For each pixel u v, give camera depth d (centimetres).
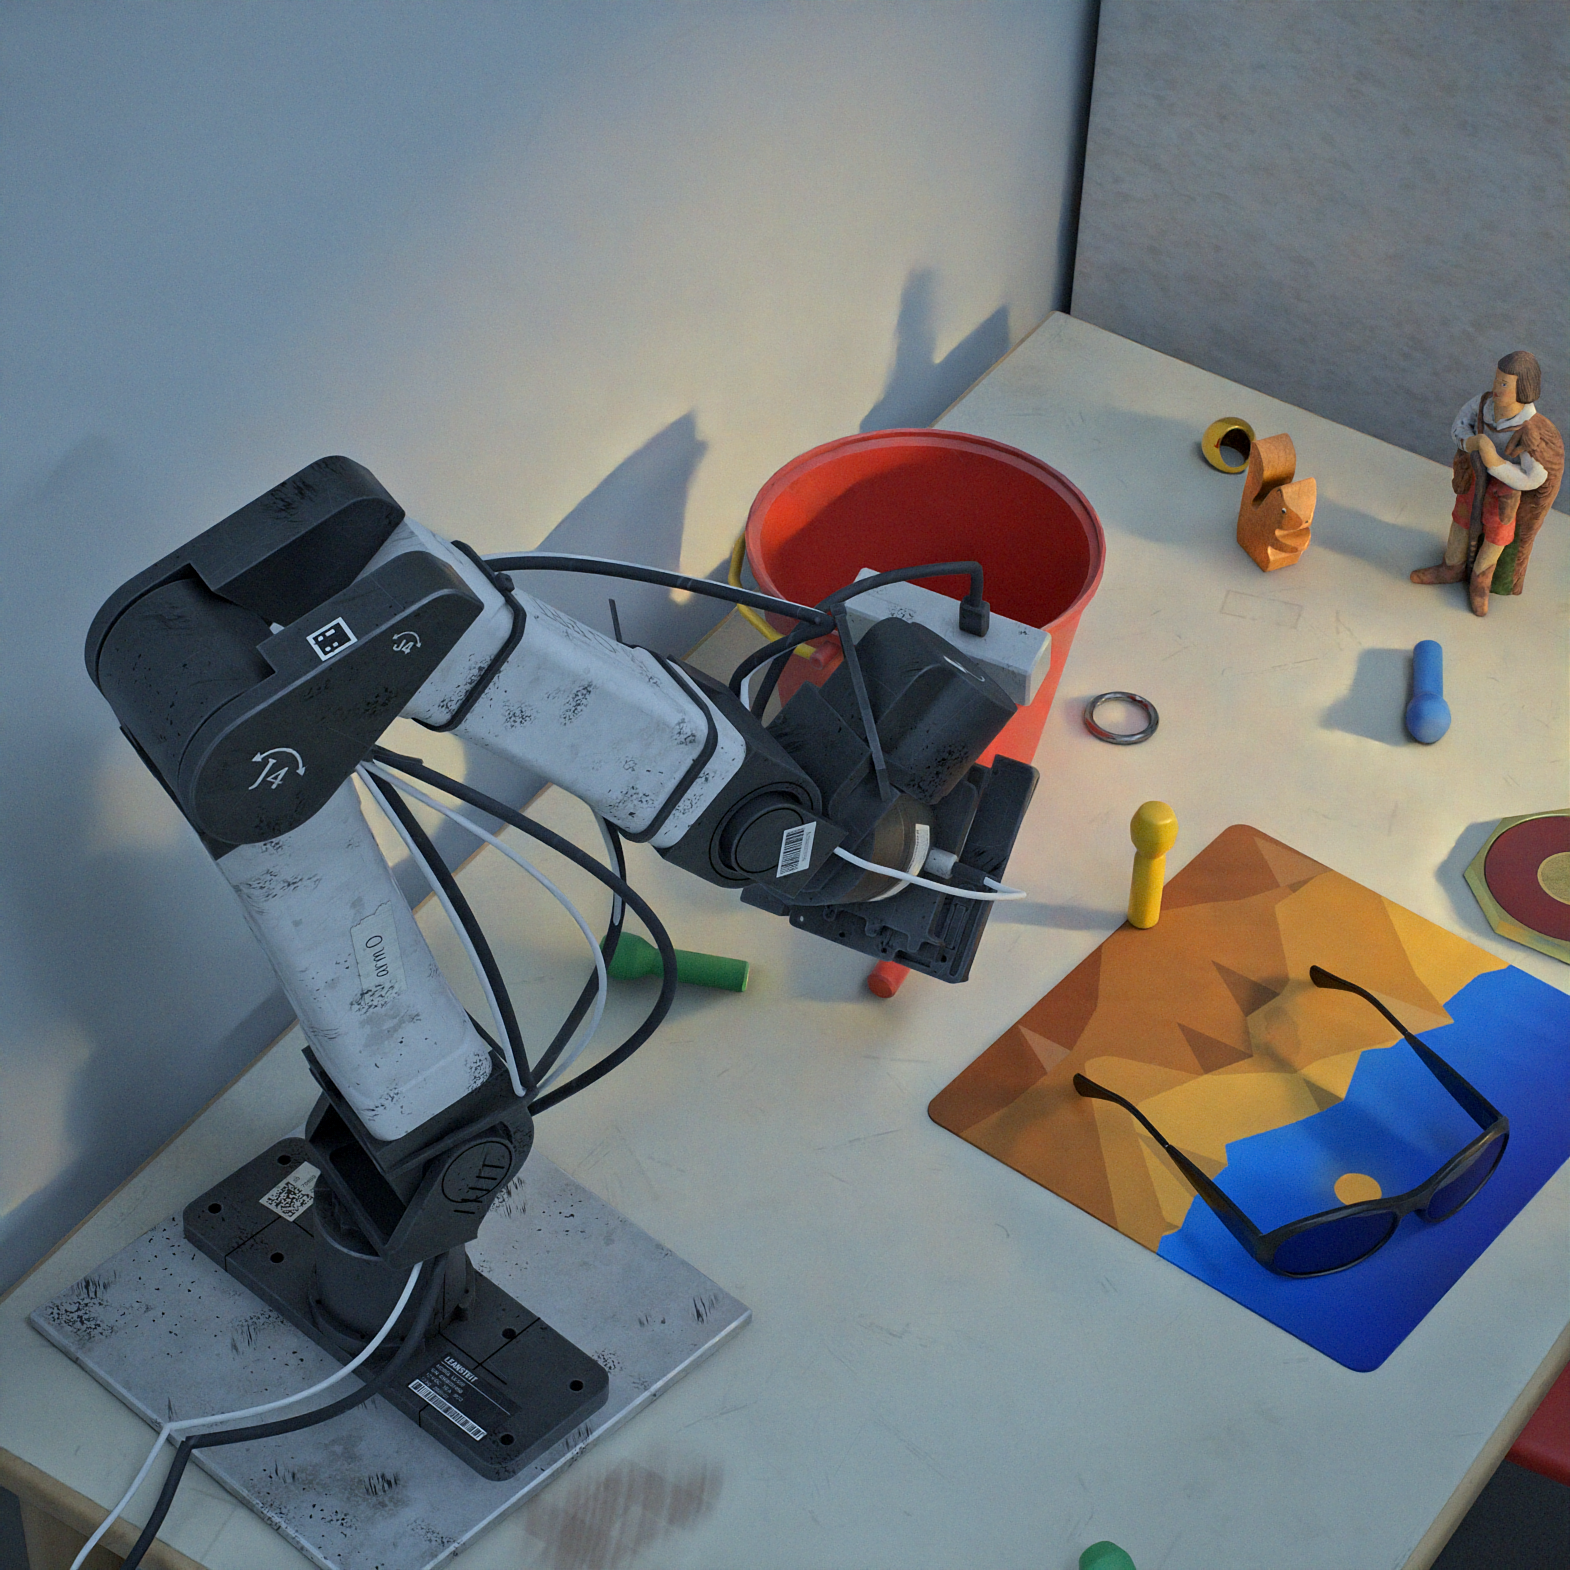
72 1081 182.2
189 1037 189.5
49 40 151.6
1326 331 231.8
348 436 180.6
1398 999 193.8
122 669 148.5
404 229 177.7
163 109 159.3
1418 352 229.0
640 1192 183.3
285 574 149.9
